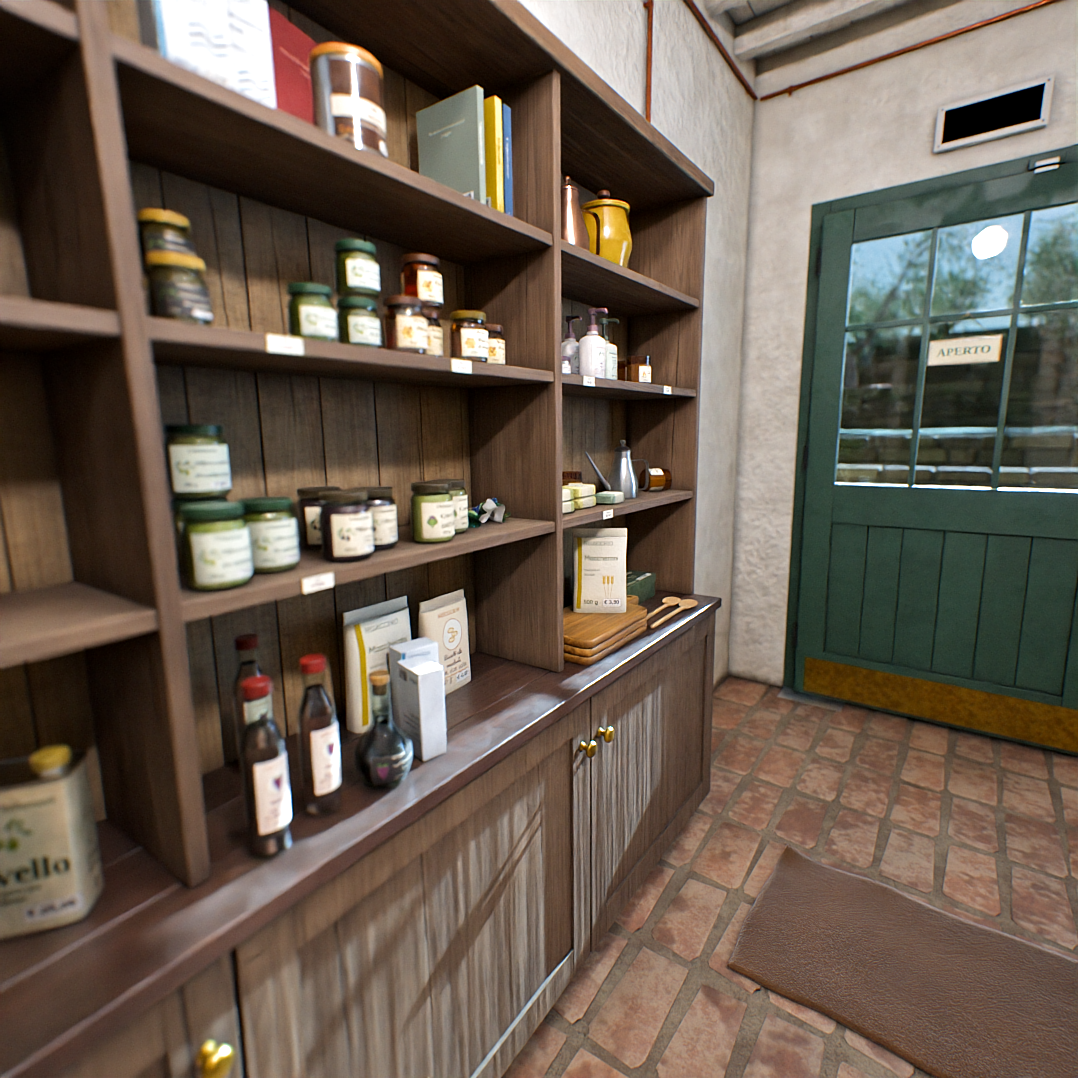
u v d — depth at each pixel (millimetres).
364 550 905
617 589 1560
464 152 1090
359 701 1076
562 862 1290
